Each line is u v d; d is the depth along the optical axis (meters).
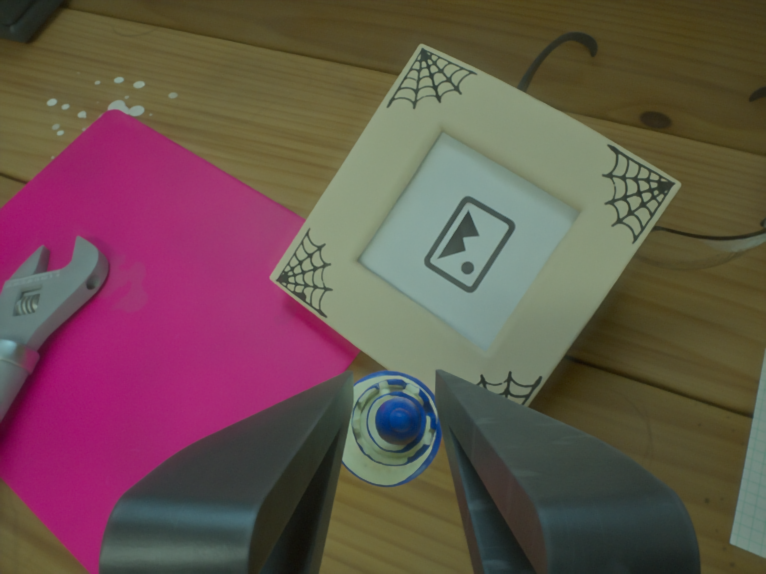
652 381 0.267
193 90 0.383
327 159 0.344
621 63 0.354
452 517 0.247
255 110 0.369
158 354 0.294
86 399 0.287
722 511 0.236
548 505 0.069
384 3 0.403
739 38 0.354
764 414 0.251
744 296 0.278
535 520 0.069
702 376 0.262
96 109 0.385
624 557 0.065
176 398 0.283
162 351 0.295
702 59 0.349
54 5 0.430
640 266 0.291
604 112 0.339
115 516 0.069
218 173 0.345
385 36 0.387
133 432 0.277
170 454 0.270
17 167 0.369
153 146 0.361
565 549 0.065
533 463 0.081
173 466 0.080
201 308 0.304
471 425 0.103
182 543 0.067
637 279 0.288
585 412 0.261
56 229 0.339
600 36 0.366
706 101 0.334
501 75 0.360
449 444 0.127
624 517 0.067
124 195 0.345
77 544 0.256
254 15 0.412
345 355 0.283
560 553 0.065
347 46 0.387
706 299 0.279
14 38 0.414
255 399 0.278
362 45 0.385
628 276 0.289
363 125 0.353
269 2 0.417
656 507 0.068
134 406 0.283
